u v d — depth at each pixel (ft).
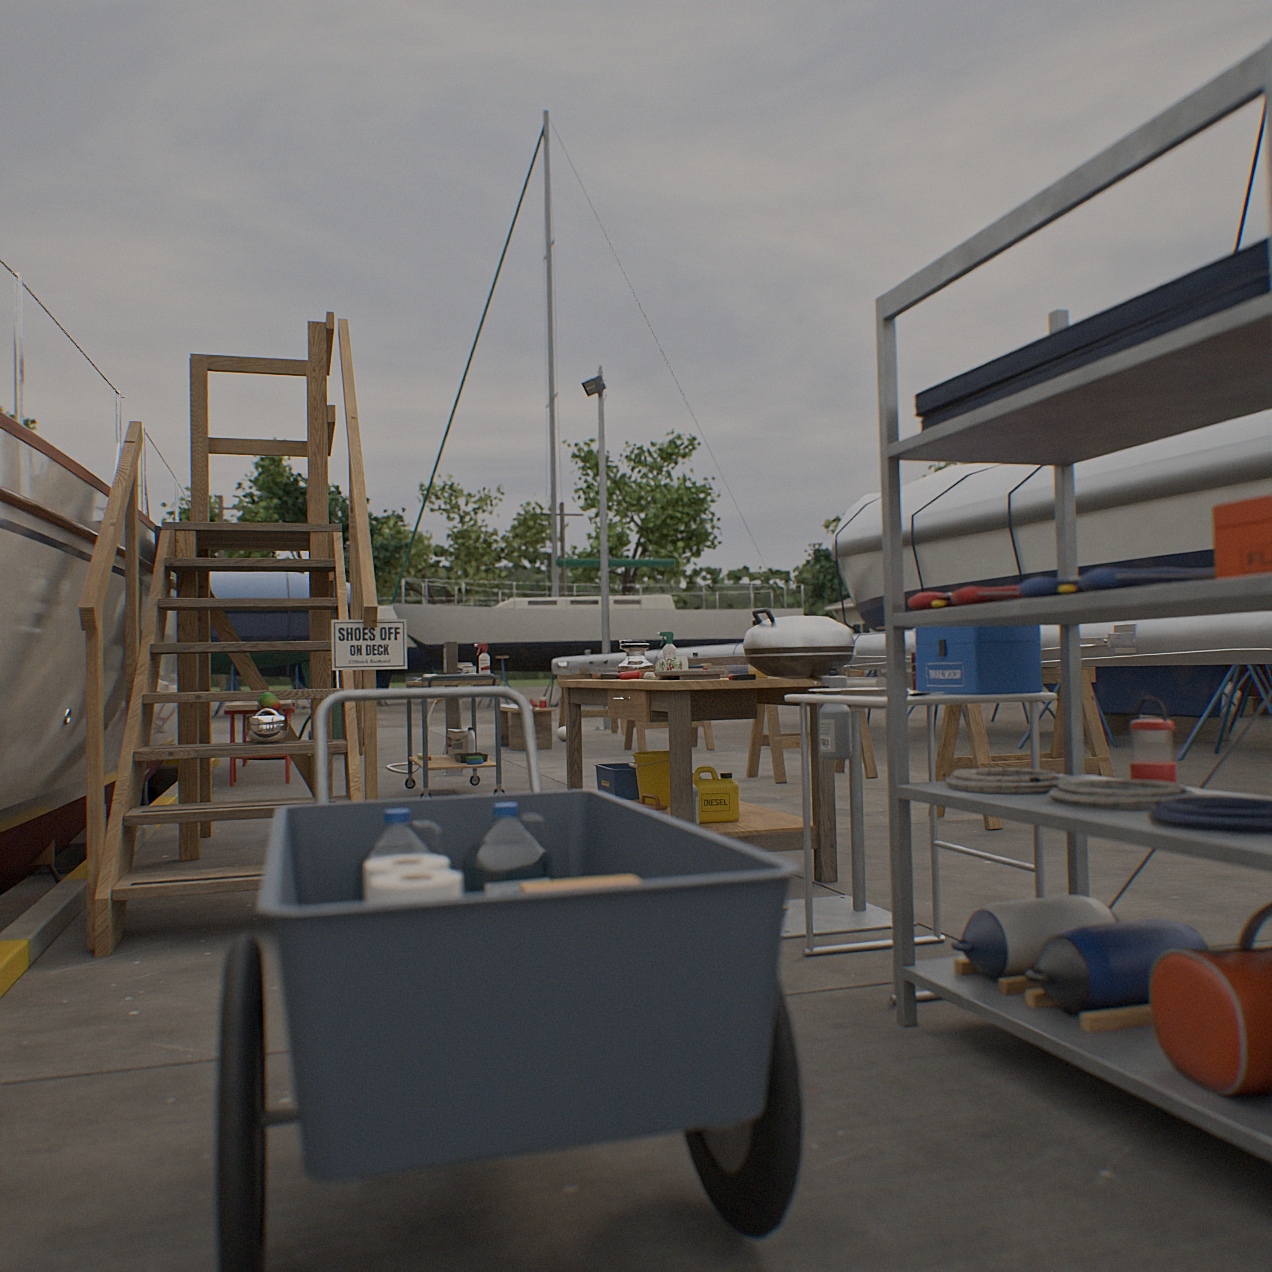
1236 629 14.854
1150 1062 6.382
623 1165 6.245
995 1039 8.194
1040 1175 6.010
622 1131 4.212
